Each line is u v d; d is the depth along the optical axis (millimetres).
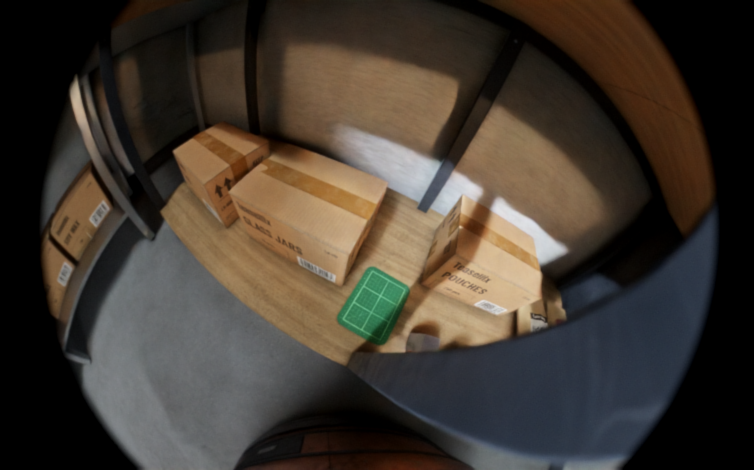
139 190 545
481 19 239
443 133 524
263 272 428
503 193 571
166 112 553
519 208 577
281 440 199
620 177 281
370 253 542
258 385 380
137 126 386
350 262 407
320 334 384
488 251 412
